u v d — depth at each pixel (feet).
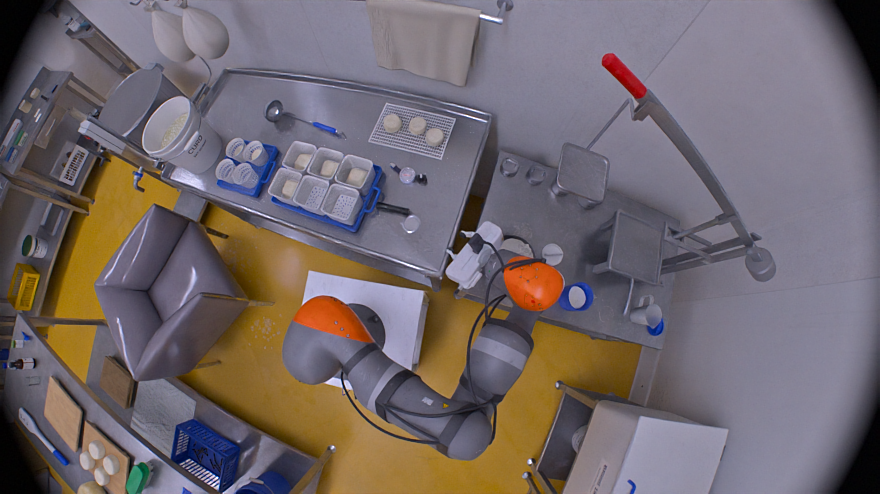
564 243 4.118
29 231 5.458
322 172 3.451
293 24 3.055
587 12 2.013
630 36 2.046
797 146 1.993
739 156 2.604
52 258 5.463
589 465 3.373
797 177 2.312
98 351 4.898
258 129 3.790
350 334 2.211
